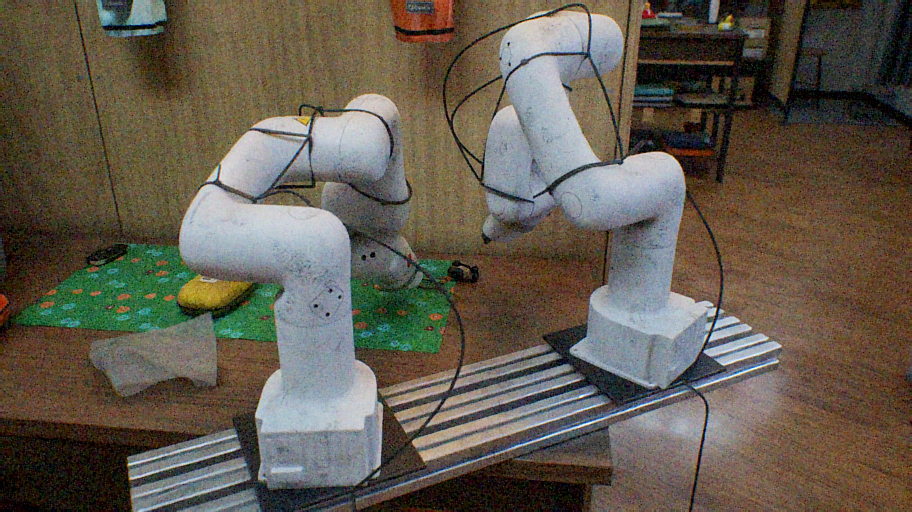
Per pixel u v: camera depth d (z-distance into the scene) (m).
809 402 2.185
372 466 0.783
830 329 2.573
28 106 1.397
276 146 0.858
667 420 2.107
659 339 0.903
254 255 0.700
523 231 1.130
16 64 1.365
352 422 0.743
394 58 1.272
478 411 0.893
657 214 0.880
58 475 1.589
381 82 1.293
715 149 4.129
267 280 0.719
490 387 0.935
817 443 2.015
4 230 1.508
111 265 1.354
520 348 1.095
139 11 1.181
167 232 1.473
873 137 4.824
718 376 0.999
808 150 4.554
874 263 3.064
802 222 3.477
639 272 0.912
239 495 0.760
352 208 1.005
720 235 3.335
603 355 0.960
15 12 1.323
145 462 0.810
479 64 1.258
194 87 1.340
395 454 0.733
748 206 3.670
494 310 1.201
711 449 1.992
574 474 0.868
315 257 0.698
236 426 0.854
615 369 0.952
